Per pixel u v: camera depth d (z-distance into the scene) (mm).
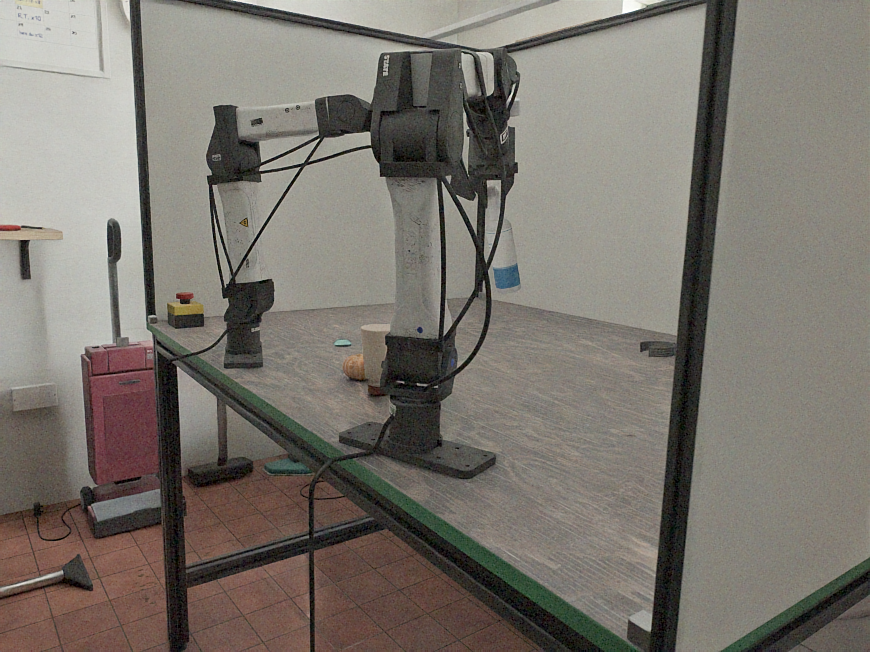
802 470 495
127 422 2448
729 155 382
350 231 1954
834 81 434
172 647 1781
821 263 462
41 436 2581
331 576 2176
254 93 1732
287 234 1844
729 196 386
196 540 2385
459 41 3435
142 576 2150
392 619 1958
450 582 2158
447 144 719
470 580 641
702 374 408
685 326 415
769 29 383
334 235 1926
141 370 2582
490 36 3248
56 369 2576
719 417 417
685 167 1592
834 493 534
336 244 1934
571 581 549
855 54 444
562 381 1184
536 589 549
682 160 1597
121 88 2560
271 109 1195
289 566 2230
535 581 550
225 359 1243
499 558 586
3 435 2503
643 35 1657
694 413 415
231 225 1252
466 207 2184
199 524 2503
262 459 3149
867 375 535
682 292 414
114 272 2483
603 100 1774
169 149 1634
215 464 2897
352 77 1882
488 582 633
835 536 548
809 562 527
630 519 662
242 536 2421
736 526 451
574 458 820
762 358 436
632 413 1007
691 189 404
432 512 669
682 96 1583
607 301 1819
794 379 466
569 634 536
